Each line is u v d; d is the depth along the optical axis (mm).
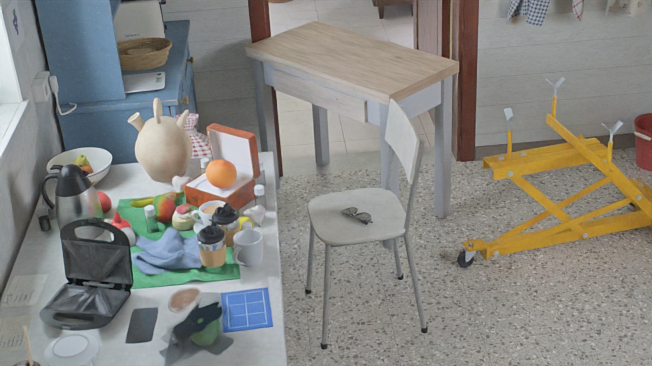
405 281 3919
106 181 3207
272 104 4441
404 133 3393
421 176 4702
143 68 3758
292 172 4817
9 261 2809
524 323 3630
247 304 2537
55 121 3529
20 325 2515
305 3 7201
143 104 3483
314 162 4900
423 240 4186
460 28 4463
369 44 4231
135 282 2657
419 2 5352
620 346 3479
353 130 5207
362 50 4171
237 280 2644
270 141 4512
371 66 4001
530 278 3887
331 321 3710
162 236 2866
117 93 3494
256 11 4333
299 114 5433
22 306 2593
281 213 4464
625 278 3849
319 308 3790
